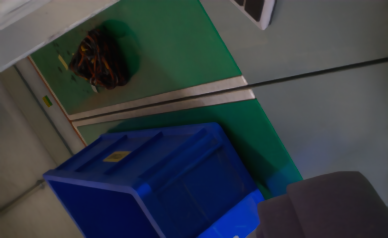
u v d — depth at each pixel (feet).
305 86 1.703
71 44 3.048
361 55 1.451
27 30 1.659
